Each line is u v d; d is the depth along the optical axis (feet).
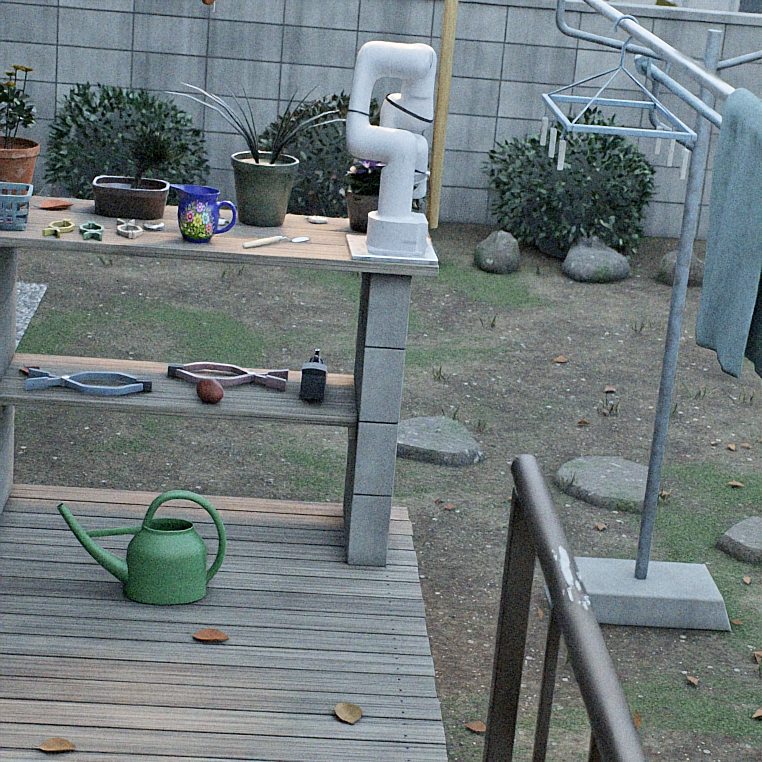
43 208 14.683
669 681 15.890
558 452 21.385
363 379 14.319
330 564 14.796
